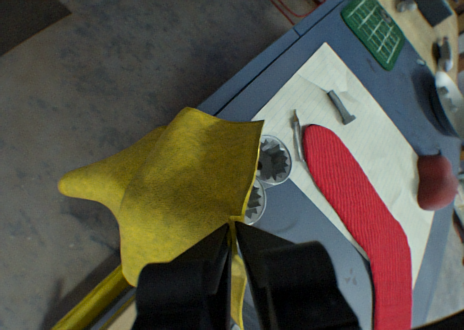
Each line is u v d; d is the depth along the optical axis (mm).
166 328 60
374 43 395
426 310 295
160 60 1247
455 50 696
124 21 1219
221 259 102
